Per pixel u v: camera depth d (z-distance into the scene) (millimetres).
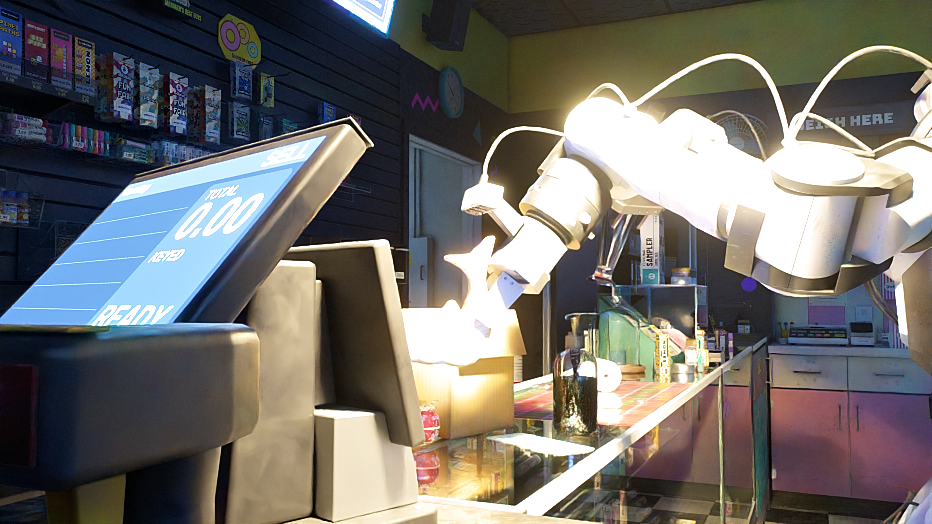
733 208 767
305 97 3418
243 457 620
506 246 926
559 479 896
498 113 5580
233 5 3007
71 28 2353
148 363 248
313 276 671
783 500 4476
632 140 858
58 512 256
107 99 2353
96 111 2375
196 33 2824
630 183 880
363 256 661
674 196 827
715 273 5146
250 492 624
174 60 2726
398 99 4188
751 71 5115
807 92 4977
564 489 888
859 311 4784
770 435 4627
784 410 4429
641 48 5404
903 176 729
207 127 2694
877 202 731
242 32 3044
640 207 1681
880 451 4237
